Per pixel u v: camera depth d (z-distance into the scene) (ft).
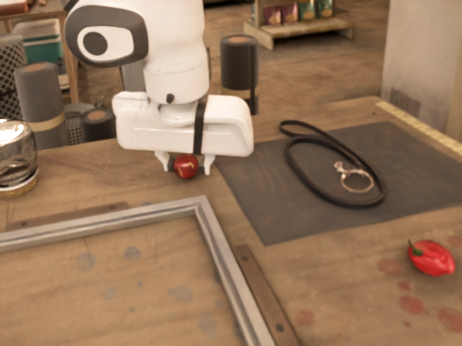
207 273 1.392
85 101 9.647
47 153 2.257
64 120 2.884
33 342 1.212
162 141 1.830
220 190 1.812
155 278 1.392
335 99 8.540
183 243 1.532
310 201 1.680
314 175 1.848
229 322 1.216
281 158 2.000
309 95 8.840
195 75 1.586
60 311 1.304
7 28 11.494
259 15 12.651
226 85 2.955
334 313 1.213
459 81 5.506
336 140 2.055
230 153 1.758
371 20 14.116
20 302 1.350
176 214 1.658
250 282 1.309
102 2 1.509
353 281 1.310
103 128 2.989
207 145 1.772
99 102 9.052
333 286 1.300
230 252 1.427
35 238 1.581
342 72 9.904
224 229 1.582
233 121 1.649
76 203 1.817
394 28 7.341
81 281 1.408
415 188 1.701
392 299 1.239
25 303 1.344
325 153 2.011
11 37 4.175
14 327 1.265
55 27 10.581
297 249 1.455
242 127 1.657
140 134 1.848
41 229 1.627
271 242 1.498
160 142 1.836
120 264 1.464
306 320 1.200
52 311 1.306
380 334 1.141
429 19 6.546
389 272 1.330
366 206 1.599
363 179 1.781
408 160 1.882
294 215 1.605
